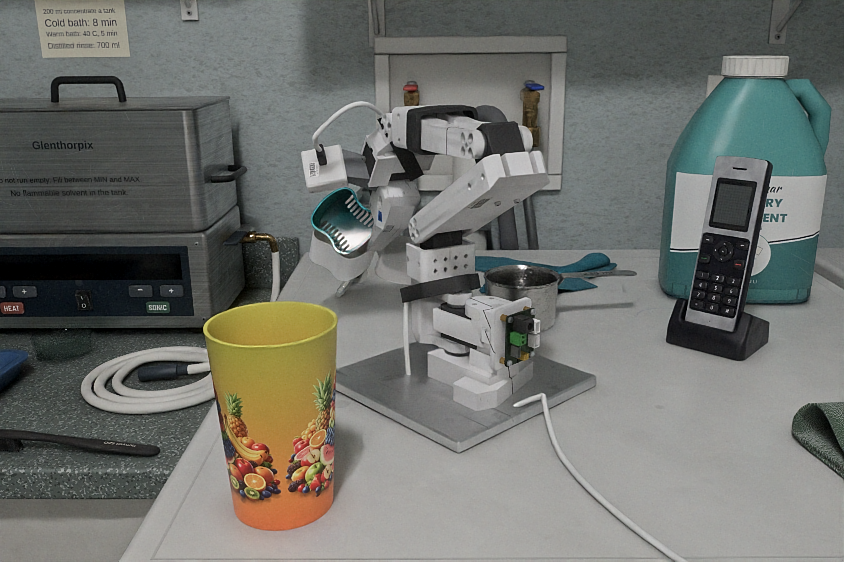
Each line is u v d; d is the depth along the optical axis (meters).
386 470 0.552
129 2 1.130
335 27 1.138
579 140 1.183
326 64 1.154
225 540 0.476
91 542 0.757
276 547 0.469
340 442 0.591
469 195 0.572
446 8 1.129
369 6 1.124
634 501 0.512
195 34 1.142
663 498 0.515
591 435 0.598
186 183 0.964
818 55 1.144
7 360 0.908
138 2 1.130
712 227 0.753
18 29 1.142
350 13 1.132
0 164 0.959
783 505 0.506
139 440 0.761
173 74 1.159
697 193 0.860
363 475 0.546
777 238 0.858
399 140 0.661
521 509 0.505
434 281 0.654
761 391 0.669
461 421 0.599
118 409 0.811
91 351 0.981
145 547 0.470
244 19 1.136
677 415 0.628
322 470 0.488
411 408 0.621
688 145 0.864
